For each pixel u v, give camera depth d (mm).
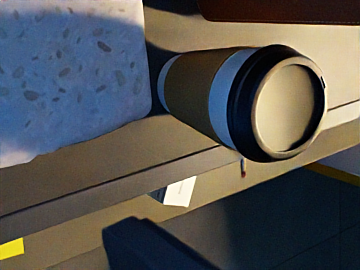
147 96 276
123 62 263
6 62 231
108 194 338
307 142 276
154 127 345
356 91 463
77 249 625
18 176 298
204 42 355
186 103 296
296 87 265
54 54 242
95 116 261
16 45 231
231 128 258
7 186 295
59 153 309
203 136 371
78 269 1365
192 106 290
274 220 1778
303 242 1896
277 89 258
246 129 253
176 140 358
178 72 309
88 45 251
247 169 764
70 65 248
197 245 1594
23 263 588
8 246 563
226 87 261
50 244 603
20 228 308
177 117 324
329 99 443
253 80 250
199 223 1580
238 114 254
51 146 252
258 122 256
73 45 246
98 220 634
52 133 250
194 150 369
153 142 347
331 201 1943
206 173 719
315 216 1905
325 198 1918
